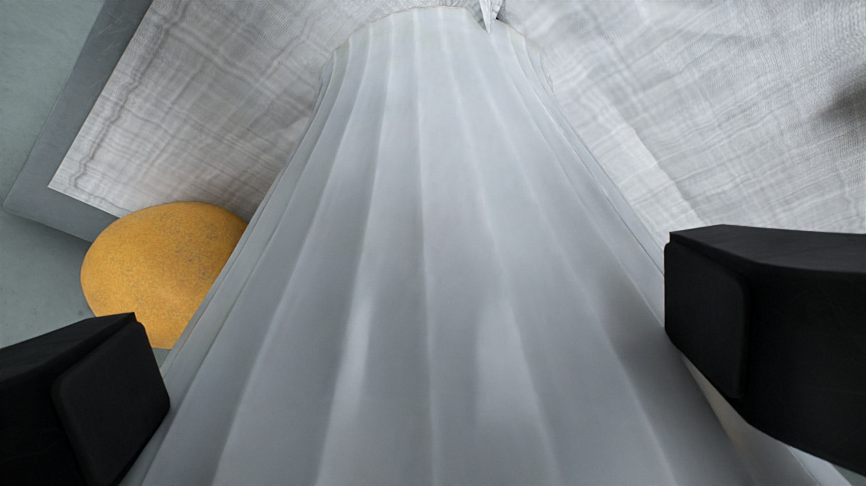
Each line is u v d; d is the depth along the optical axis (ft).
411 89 0.431
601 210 0.344
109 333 0.216
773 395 0.175
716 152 0.737
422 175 0.324
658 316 0.258
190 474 0.201
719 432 0.203
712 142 0.720
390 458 0.180
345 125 0.414
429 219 0.288
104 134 0.688
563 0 0.544
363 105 0.435
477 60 0.480
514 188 0.322
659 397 0.211
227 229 0.732
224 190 0.796
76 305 0.897
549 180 0.345
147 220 0.699
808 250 0.173
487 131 0.377
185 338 0.326
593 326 0.231
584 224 0.310
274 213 0.374
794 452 0.233
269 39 0.578
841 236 0.183
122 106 0.649
